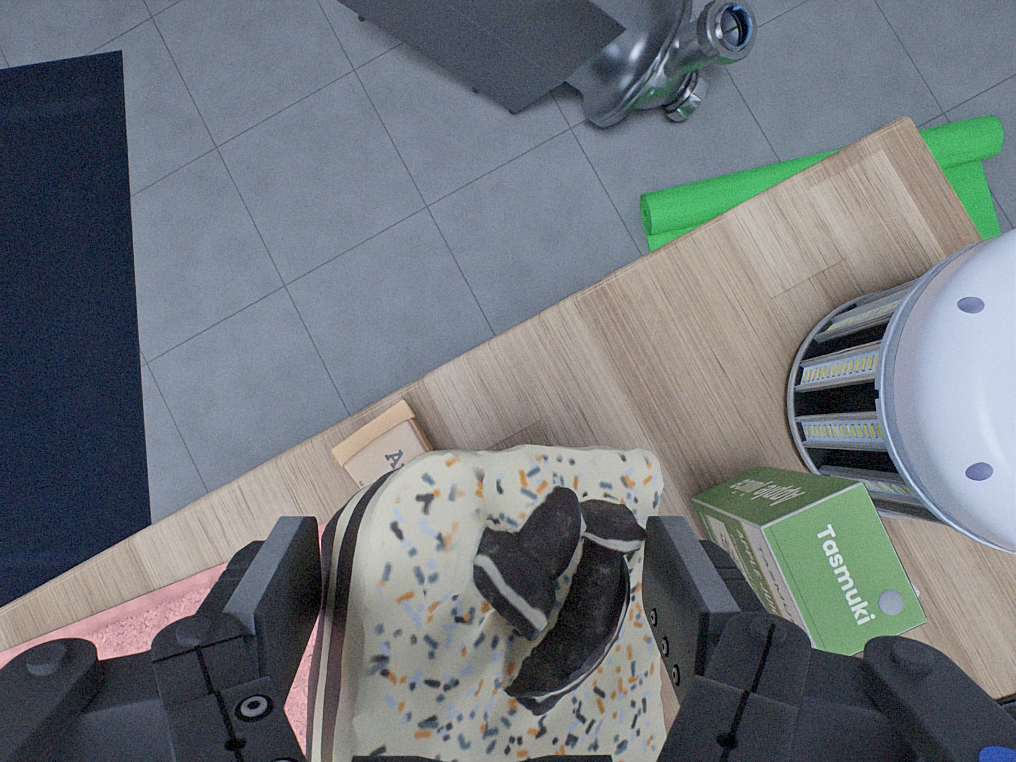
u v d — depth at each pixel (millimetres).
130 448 1295
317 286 1290
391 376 1272
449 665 128
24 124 1344
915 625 228
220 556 350
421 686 125
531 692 134
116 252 1316
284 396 1283
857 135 1244
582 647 133
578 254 1263
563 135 1277
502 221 1276
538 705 138
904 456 230
